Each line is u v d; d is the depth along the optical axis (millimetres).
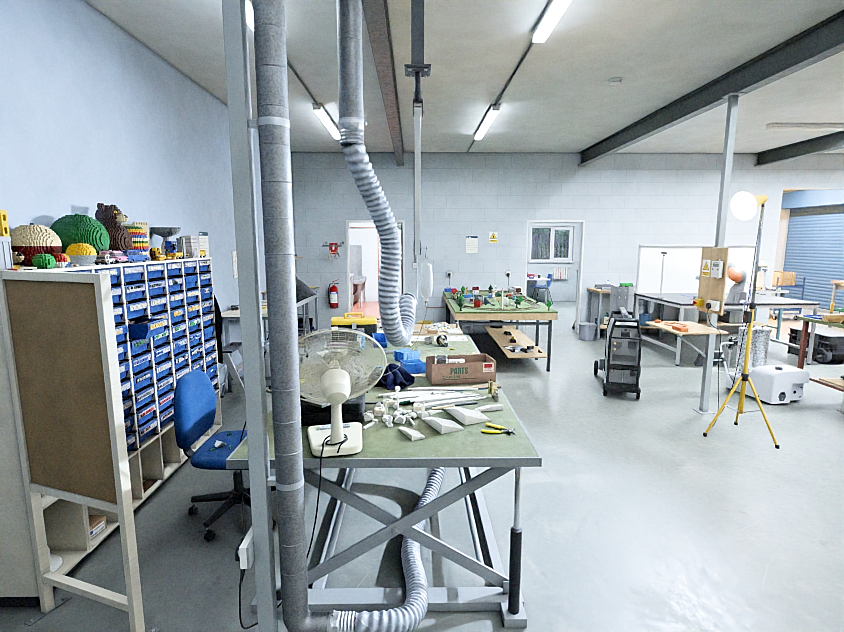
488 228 8523
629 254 8630
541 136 7063
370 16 2825
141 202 3738
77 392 1905
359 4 1900
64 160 2915
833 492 3245
